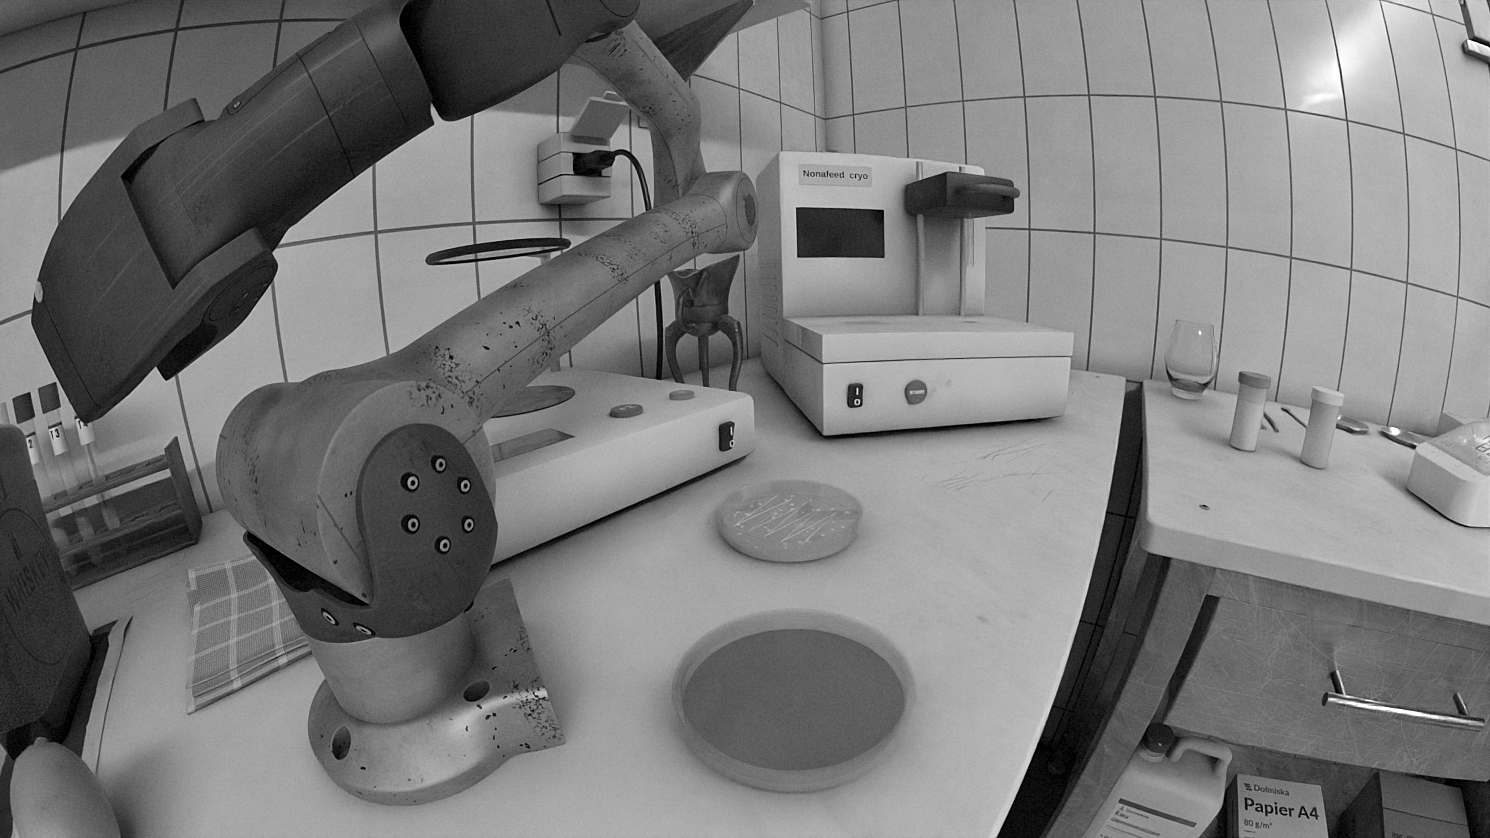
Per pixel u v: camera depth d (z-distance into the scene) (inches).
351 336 17.31
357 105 5.26
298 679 6.74
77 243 2.86
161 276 4.01
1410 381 16.70
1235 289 24.46
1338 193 17.61
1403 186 13.90
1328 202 18.32
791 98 35.97
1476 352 12.26
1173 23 20.98
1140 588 33.06
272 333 14.52
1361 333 18.87
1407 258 15.14
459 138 18.94
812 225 23.32
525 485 10.95
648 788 5.91
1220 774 18.85
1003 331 18.92
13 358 5.05
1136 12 22.26
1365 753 8.23
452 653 6.26
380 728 5.32
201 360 12.22
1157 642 13.25
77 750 2.72
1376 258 16.87
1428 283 14.33
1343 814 16.29
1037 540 11.69
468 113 6.78
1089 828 23.28
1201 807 18.00
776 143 35.68
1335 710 9.32
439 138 18.21
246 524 4.96
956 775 5.87
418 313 19.55
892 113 36.10
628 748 6.57
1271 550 9.68
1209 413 21.72
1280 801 19.48
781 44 33.83
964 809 5.32
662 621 9.53
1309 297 21.02
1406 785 12.19
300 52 4.53
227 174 4.34
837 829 5.27
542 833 5.04
